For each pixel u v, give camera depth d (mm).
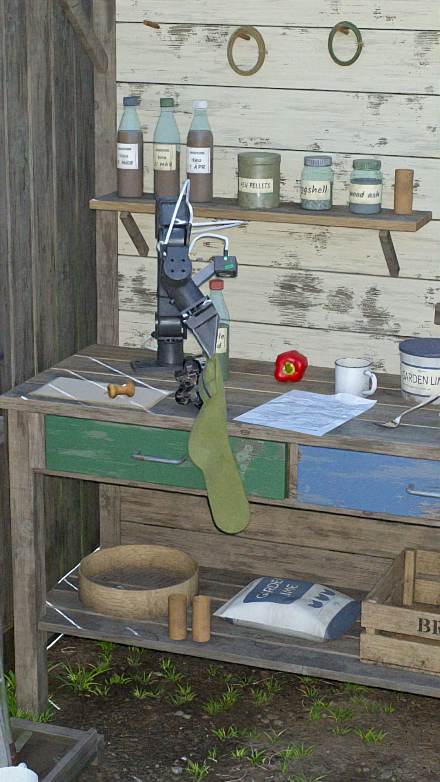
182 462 3423
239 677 3996
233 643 3621
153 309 3956
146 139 3844
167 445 3454
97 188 3921
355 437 3295
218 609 3749
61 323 4062
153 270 3928
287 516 3977
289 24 3647
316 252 3768
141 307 3966
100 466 3526
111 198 3781
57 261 4002
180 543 4105
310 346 3836
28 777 2567
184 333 3771
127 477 3510
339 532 3939
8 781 2576
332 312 3794
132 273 3951
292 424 3375
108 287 3982
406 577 3790
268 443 3368
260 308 3856
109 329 4012
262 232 3802
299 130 3704
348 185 3698
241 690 3962
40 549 3701
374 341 3776
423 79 3573
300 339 3840
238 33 3615
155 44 3772
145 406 3487
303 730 3772
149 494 4099
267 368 3816
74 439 3531
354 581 3960
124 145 3749
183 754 3652
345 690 3954
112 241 3944
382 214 3594
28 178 3802
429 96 3578
